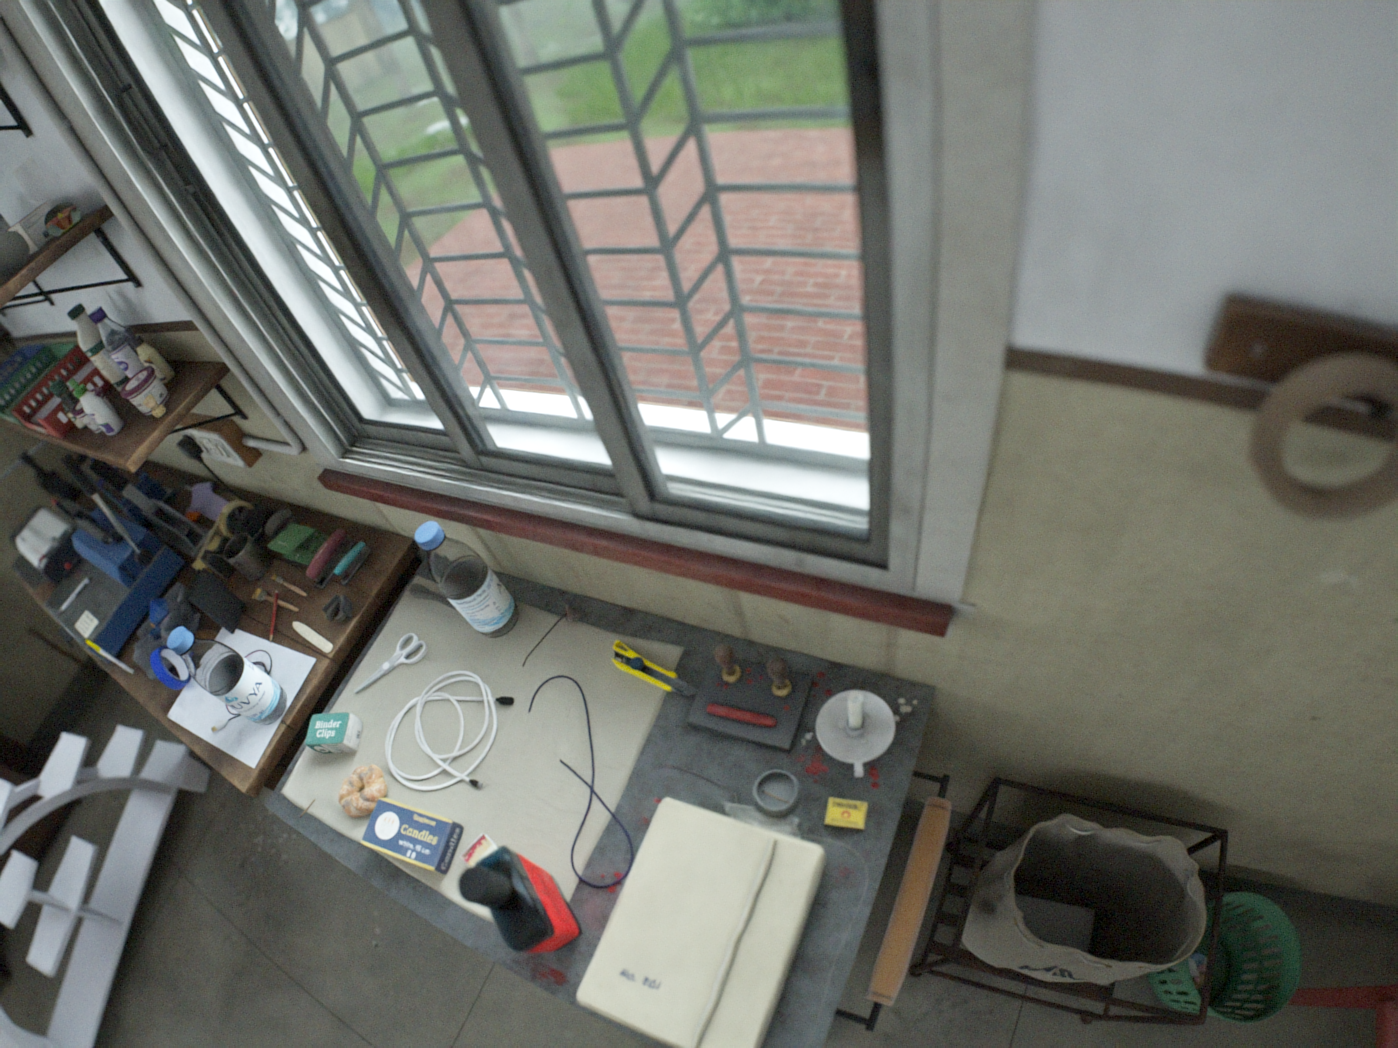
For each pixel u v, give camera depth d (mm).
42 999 1536
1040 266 403
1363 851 793
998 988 1116
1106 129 313
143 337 1119
